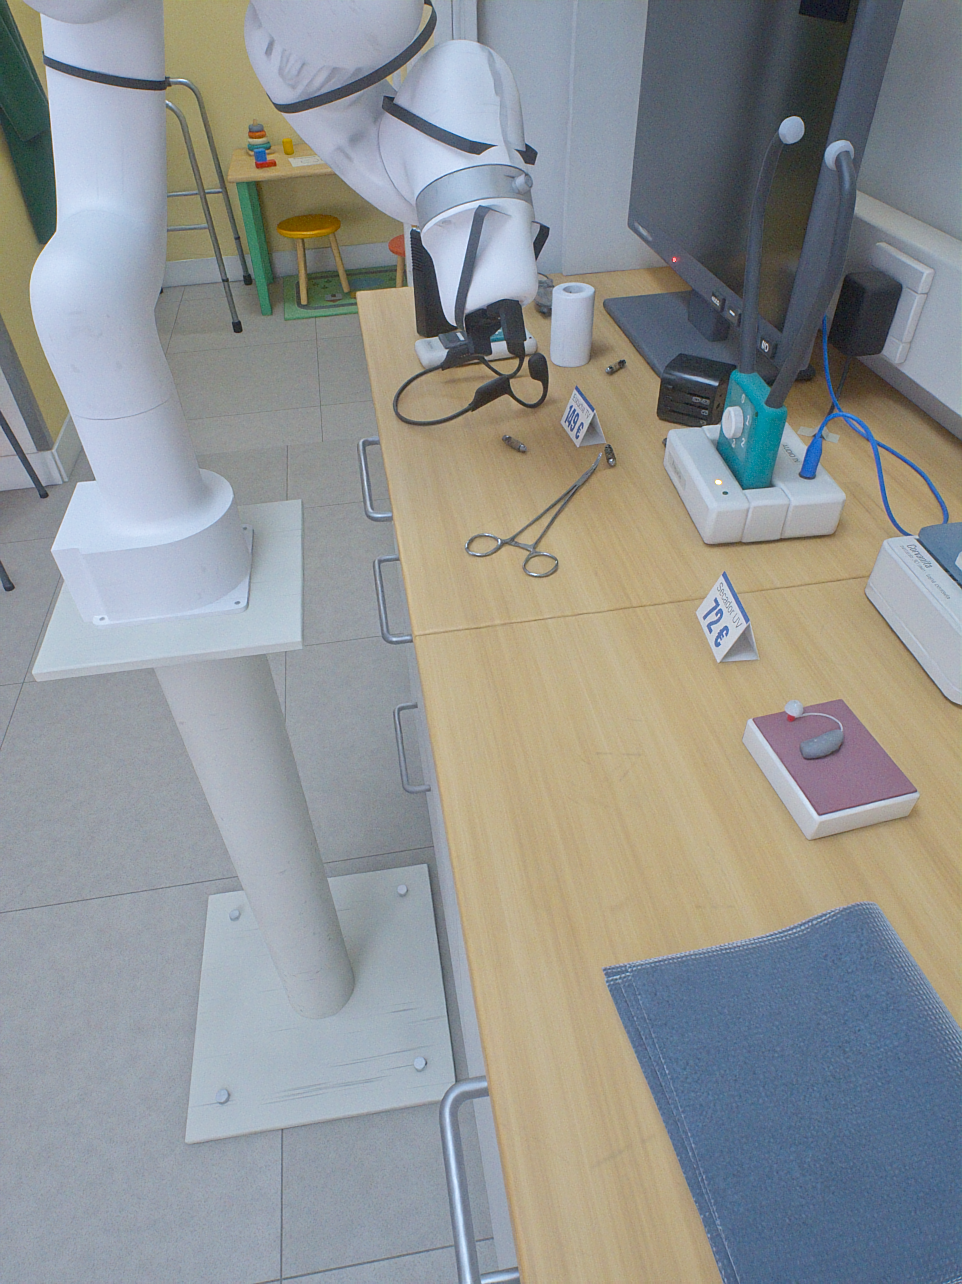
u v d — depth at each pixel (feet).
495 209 1.670
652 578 1.984
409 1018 4.099
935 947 1.272
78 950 4.485
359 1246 3.443
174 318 11.507
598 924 1.323
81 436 2.013
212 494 2.273
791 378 1.821
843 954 1.231
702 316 2.923
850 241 2.580
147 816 5.137
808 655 1.765
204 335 10.996
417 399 2.753
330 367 10.066
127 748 5.565
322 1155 3.700
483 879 1.392
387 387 2.831
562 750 1.595
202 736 2.653
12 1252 3.475
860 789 1.412
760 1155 1.057
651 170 3.055
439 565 2.057
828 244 2.097
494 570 2.033
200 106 10.735
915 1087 1.092
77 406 1.933
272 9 1.523
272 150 11.001
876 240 2.455
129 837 5.024
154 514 2.126
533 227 3.585
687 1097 1.111
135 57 1.838
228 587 2.310
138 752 5.535
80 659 2.159
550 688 1.722
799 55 2.037
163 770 5.409
